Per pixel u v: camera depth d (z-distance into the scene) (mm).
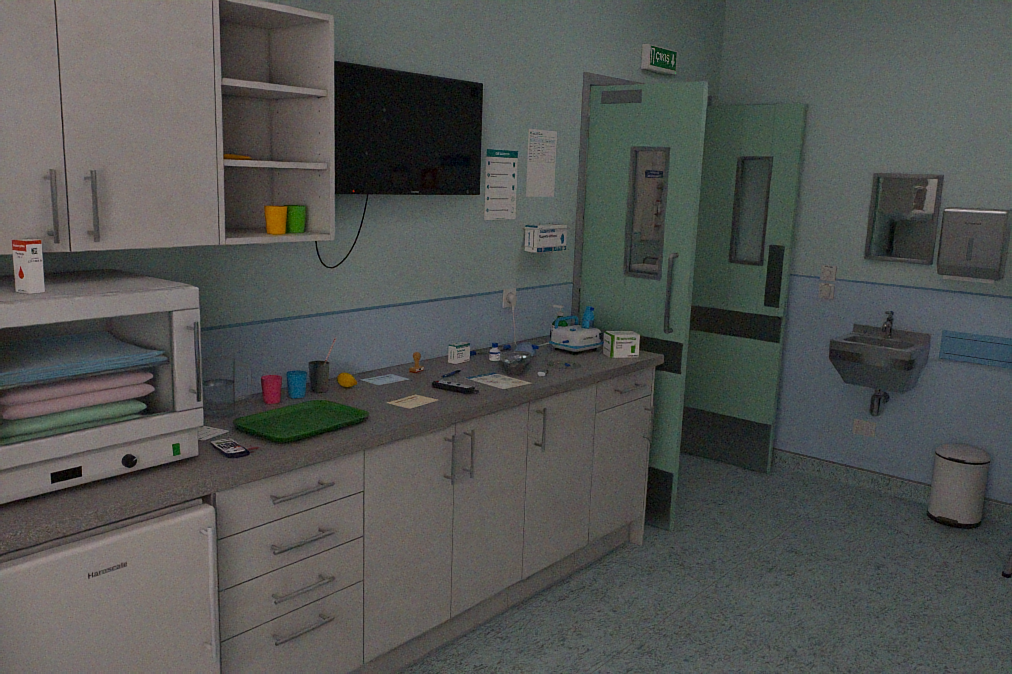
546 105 3882
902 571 3805
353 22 2995
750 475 4980
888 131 4530
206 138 2278
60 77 1979
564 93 3970
